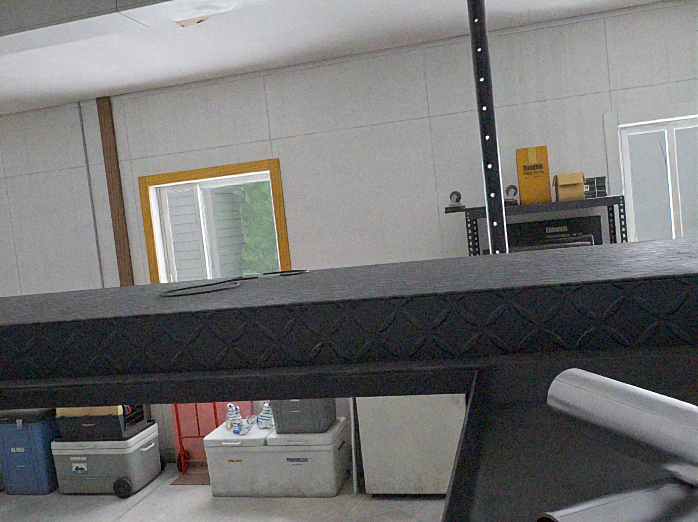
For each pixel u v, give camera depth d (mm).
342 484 4648
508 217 4685
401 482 4302
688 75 4324
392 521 4056
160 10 2585
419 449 4252
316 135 4980
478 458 514
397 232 4892
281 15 3766
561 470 488
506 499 450
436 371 705
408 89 4780
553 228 4486
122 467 4892
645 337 683
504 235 2357
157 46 4115
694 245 947
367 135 4884
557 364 663
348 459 4839
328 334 768
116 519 4521
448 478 4221
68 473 5017
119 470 4901
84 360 854
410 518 4070
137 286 1328
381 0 3691
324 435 4487
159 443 5551
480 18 2302
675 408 358
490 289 718
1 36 2692
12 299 1339
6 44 2801
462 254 4788
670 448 345
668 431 349
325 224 5024
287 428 4602
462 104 4696
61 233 5608
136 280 5469
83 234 5556
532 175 4199
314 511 4312
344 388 731
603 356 658
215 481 4701
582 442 538
